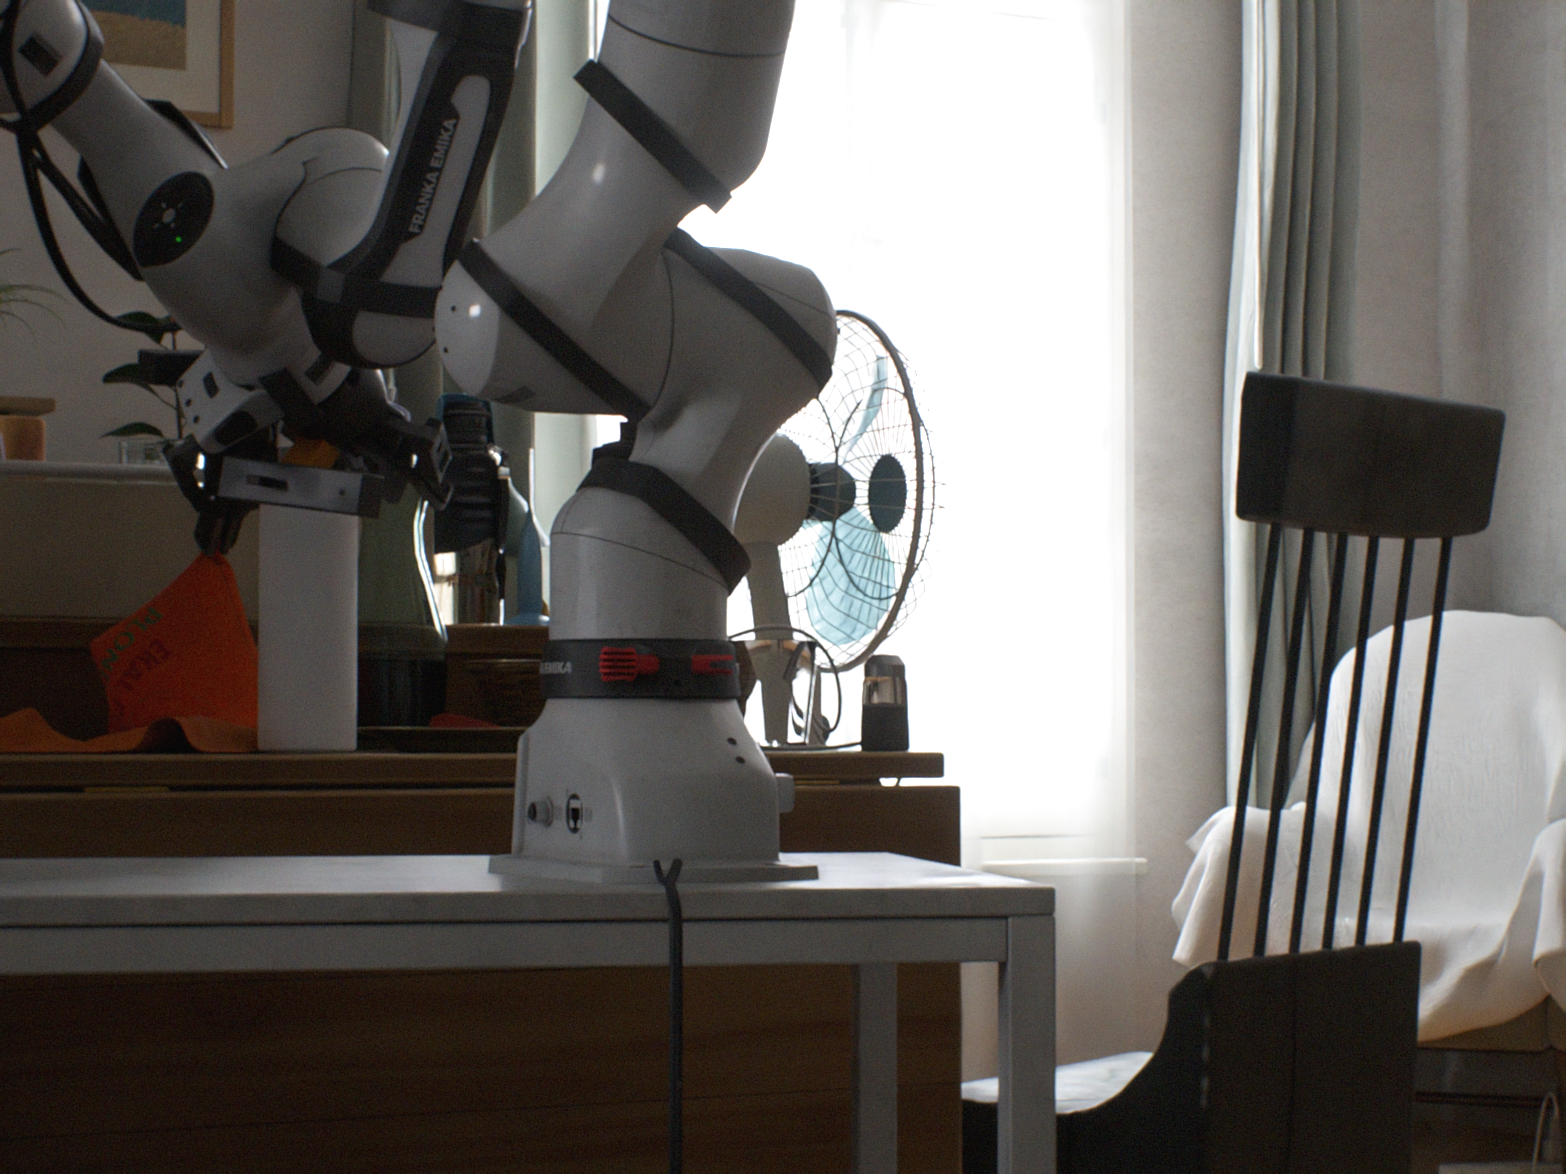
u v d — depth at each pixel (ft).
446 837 7.597
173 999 7.279
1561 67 19.053
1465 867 18.095
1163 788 18.983
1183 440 19.136
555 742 6.188
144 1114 7.239
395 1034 7.521
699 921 5.657
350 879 5.984
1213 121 19.318
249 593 8.912
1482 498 8.786
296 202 6.773
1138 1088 8.375
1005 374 19.816
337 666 7.681
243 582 8.905
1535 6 19.275
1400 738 18.406
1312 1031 8.578
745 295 6.295
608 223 6.105
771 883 5.860
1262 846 17.138
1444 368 19.982
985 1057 18.356
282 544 7.667
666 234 6.132
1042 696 18.346
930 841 8.204
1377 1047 8.812
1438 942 16.651
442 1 6.353
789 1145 7.987
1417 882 18.124
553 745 6.196
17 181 15.964
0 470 8.610
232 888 5.666
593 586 6.217
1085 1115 8.495
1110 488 19.022
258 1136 7.360
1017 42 18.813
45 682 8.664
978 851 18.199
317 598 7.659
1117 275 19.053
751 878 5.907
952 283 18.119
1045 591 18.366
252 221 6.770
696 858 5.938
